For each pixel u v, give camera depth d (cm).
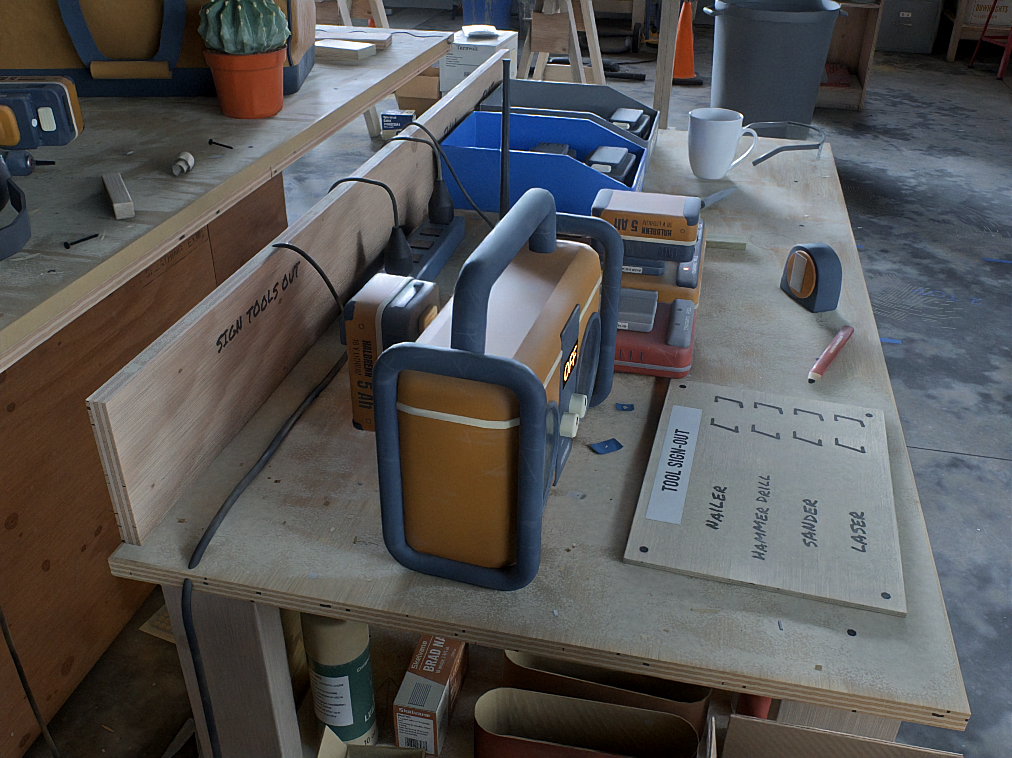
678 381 98.7
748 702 93.2
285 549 75.6
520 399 62.2
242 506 80.3
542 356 68.6
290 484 83.1
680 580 73.3
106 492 162.2
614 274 86.3
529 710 98.0
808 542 76.5
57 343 144.4
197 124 129.4
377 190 119.4
